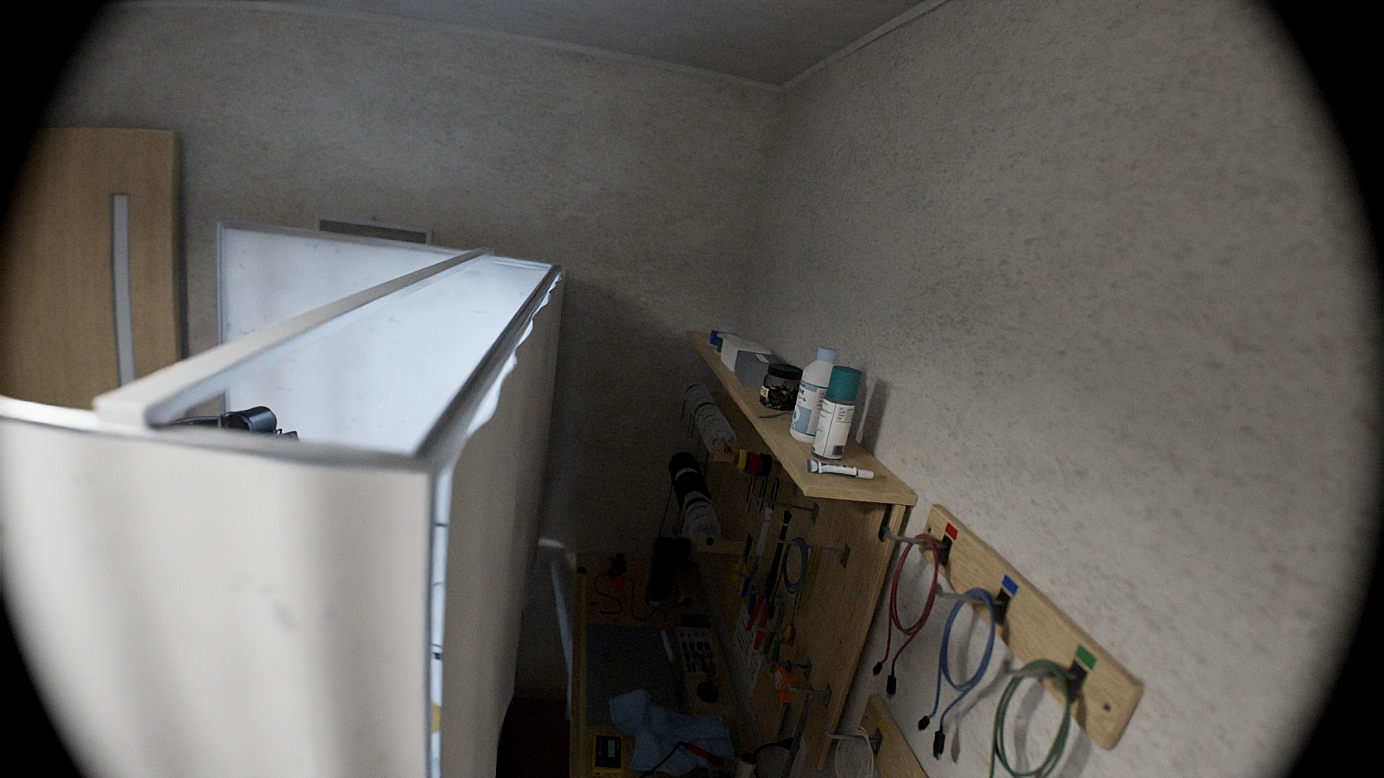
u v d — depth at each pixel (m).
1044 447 0.691
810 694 1.149
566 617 2.372
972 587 0.756
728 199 1.991
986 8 0.868
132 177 1.595
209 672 0.383
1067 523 0.642
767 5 1.223
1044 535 0.673
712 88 1.882
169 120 1.663
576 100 1.837
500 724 1.179
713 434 1.602
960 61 0.933
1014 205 0.784
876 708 0.934
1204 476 0.491
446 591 0.414
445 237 1.899
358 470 0.354
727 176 1.969
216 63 1.640
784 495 1.411
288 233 1.563
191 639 0.374
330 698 0.392
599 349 2.077
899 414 1.018
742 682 1.633
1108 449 0.600
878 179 1.187
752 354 1.477
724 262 2.050
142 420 0.340
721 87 1.885
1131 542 0.558
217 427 1.150
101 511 0.336
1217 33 0.488
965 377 0.855
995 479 0.769
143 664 0.371
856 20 1.213
